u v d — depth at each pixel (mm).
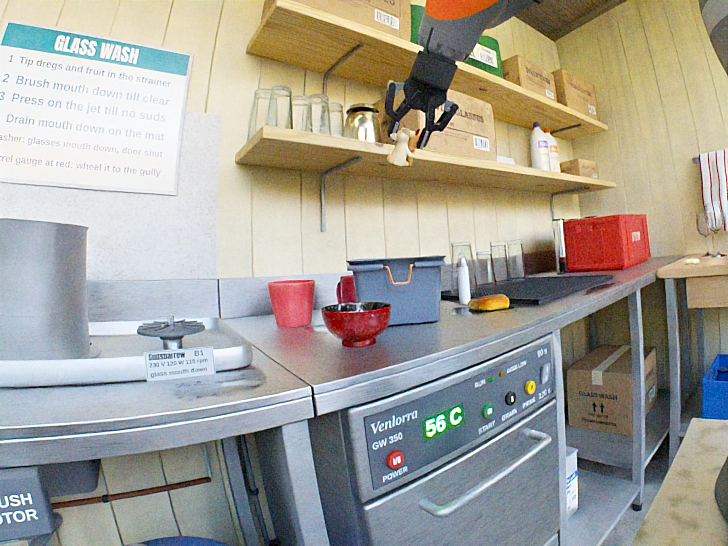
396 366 474
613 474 1280
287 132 754
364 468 407
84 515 427
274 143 759
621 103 2039
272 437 637
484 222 1560
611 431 1345
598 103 2141
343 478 422
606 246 1478
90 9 650
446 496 481
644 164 1922
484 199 1586
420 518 440
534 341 708
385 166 1065
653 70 1912
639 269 1366
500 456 579
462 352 564
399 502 426
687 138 1765
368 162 1001
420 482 458
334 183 1108
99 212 635
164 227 741
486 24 615
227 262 840
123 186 680
